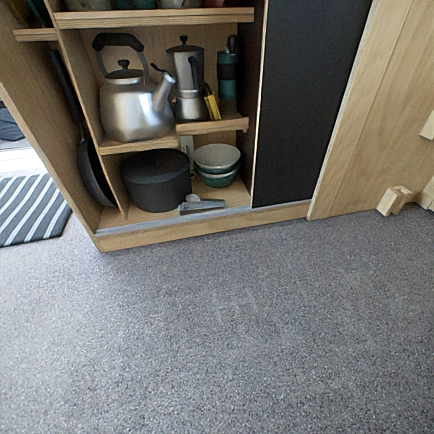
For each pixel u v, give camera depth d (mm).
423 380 385
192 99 540
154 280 543
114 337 449
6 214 733
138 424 353
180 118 570
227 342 437
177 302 500
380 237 627
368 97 459
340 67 428
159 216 618
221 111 656
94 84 526
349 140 519
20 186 852
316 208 652
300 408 362
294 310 480
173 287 528
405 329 447
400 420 349
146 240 615
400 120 513
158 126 505
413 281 525
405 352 417
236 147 742
